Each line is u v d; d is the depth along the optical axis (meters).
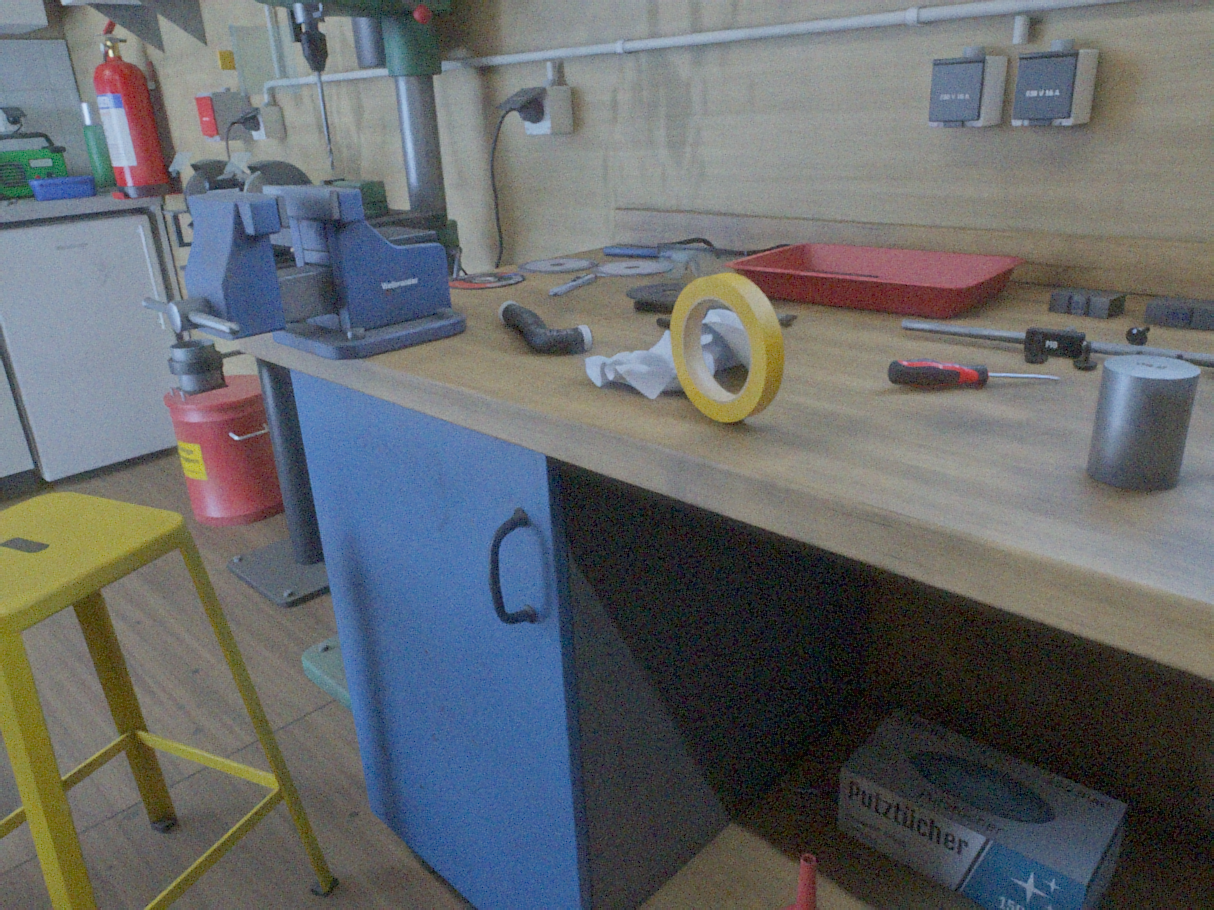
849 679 1.409
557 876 1.050
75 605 1.302
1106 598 0.452
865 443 0.630
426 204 1.700
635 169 1.514
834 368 0.802
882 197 1.221
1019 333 0.822
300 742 1.719
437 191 1.701
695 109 1.393
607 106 1.516
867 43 1.174
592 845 1.016
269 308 0.869
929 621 1.367
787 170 1.311
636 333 0.957
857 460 0.602
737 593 1.115
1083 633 0.466
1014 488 0.549
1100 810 1.089
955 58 1.042
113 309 2.961
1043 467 0.576
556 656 0.914
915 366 0.723
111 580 1.034
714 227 1.395
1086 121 1.012
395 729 1.257
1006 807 1.105
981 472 0.573
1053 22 1.017
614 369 0.751
